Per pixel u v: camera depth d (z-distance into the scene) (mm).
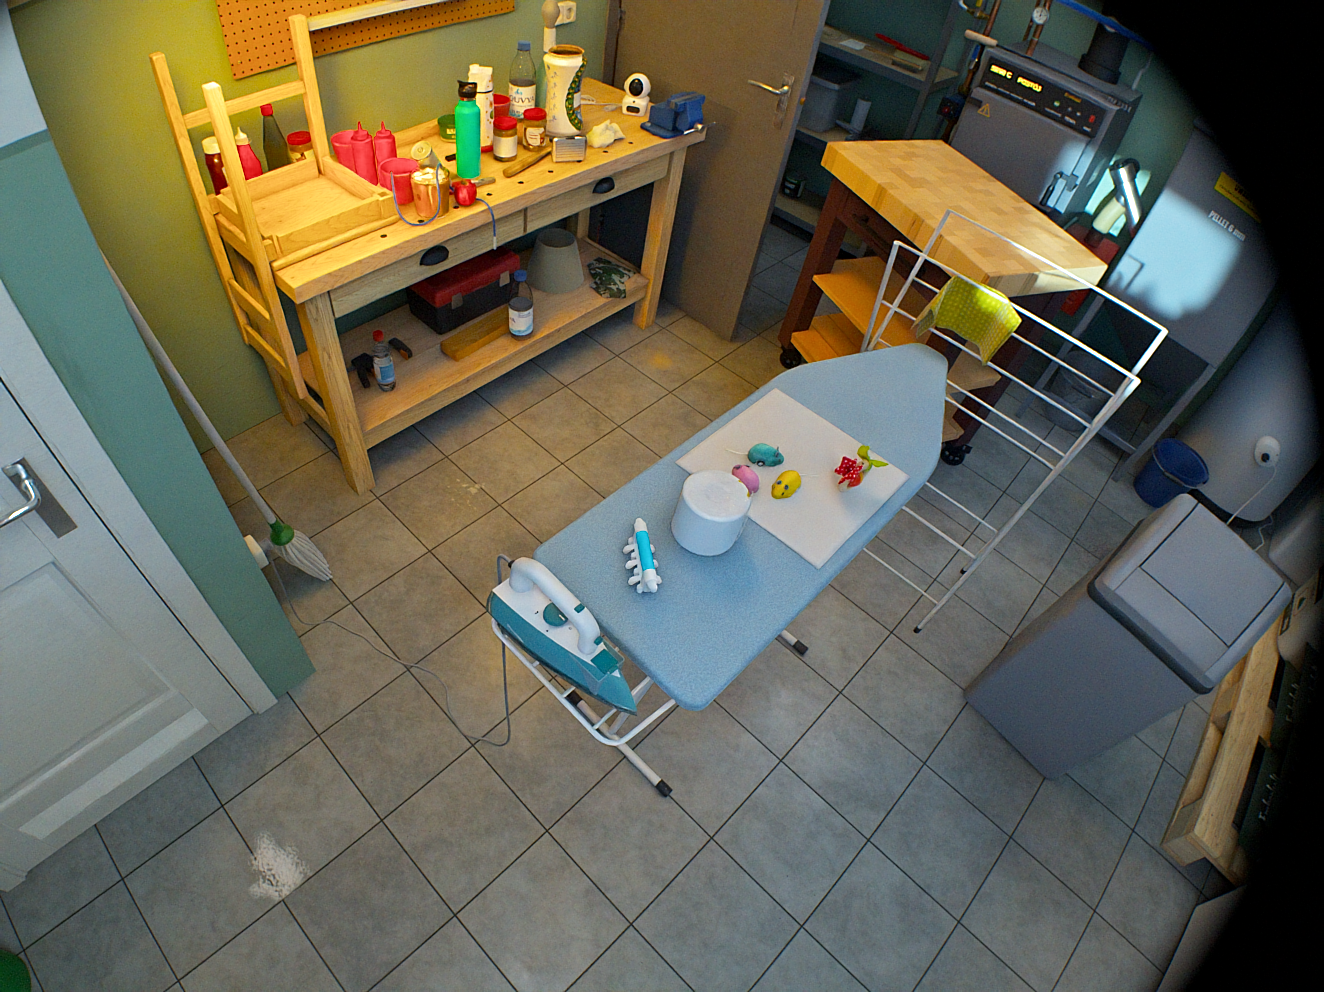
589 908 1593
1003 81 2085
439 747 1815
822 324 2694
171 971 1452
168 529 1253
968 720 1911
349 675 1928
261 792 1720
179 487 1213
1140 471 2579
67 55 1377
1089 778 1806
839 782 1796
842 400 1399
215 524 1330
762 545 1164
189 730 1698
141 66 1514
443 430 2527
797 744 1857
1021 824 1728
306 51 1628
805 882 1640
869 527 1198
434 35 2000
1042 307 1924
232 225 1726
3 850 1434
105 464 1062
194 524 1291
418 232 1760
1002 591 2191
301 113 1887
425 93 2117
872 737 1875
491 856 1656
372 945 1521
